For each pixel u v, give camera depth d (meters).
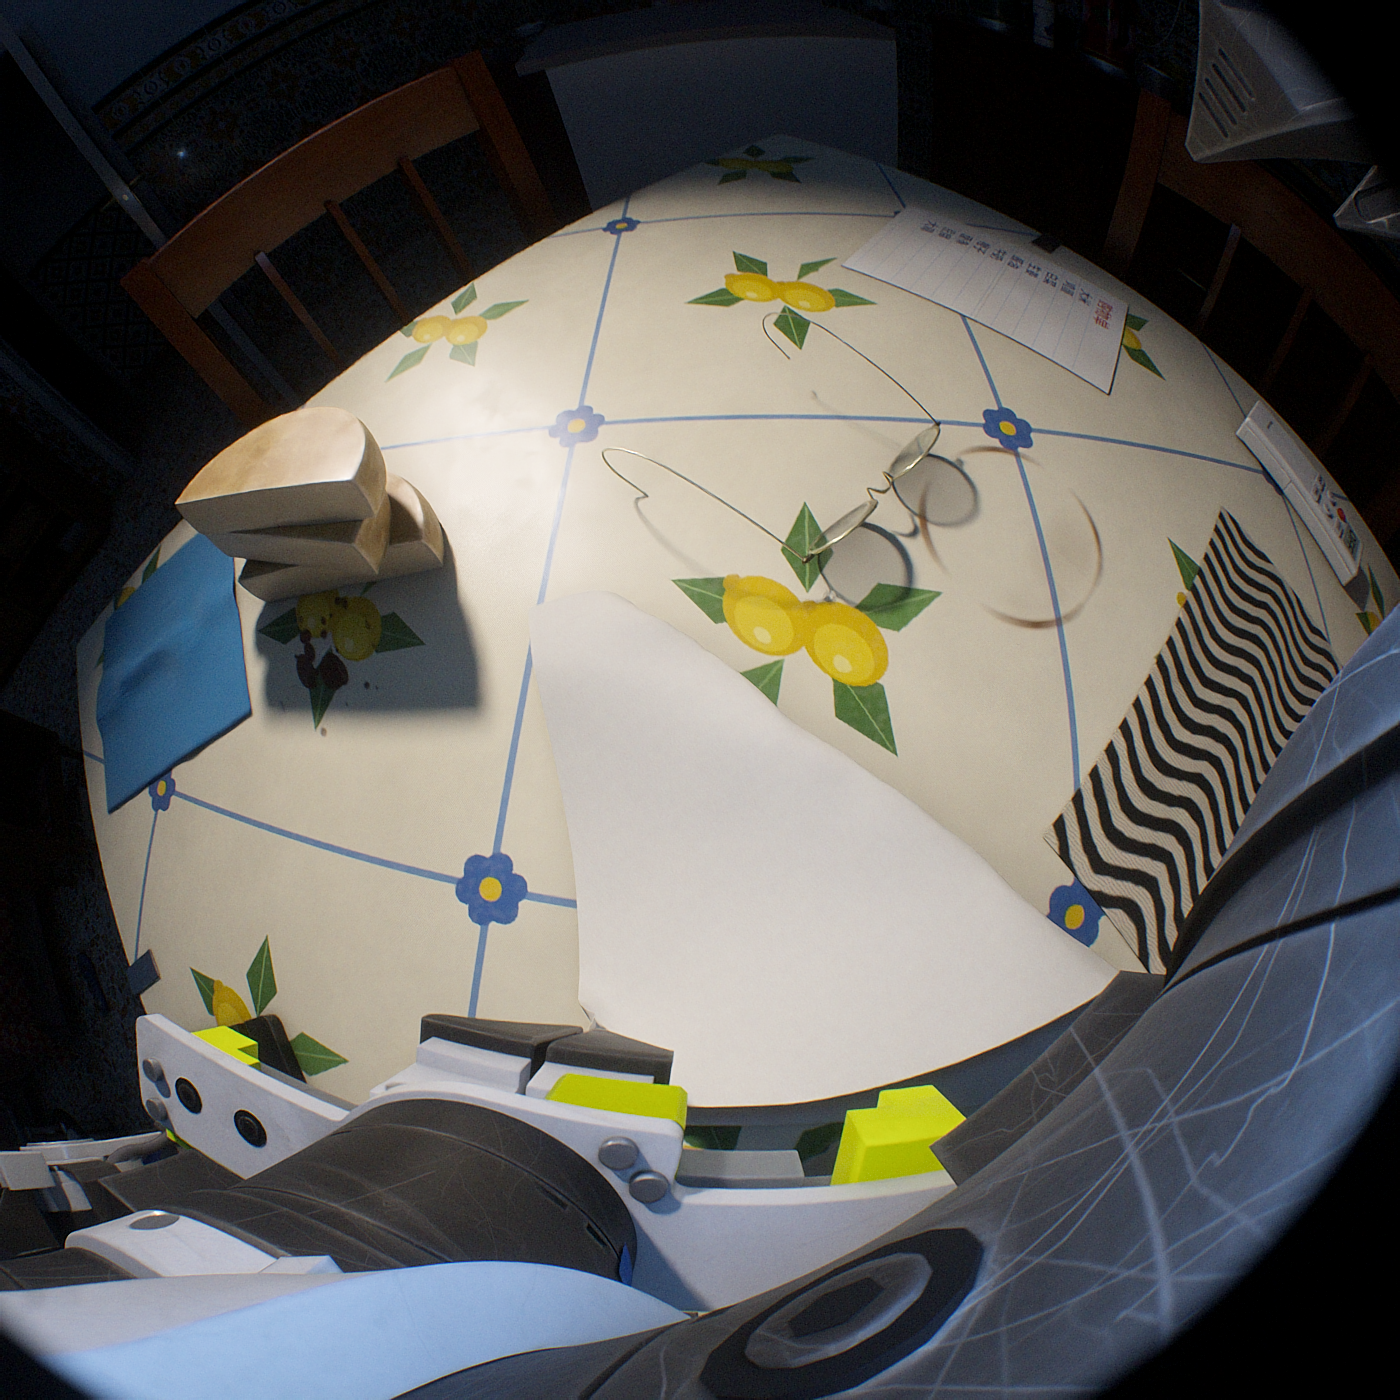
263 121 1.381
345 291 2.114
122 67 0.811
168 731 0.321
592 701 0.228
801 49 0.525
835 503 0.267
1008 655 0.214
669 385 0.326
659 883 0.195
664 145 0.724
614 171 0.775
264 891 0.258
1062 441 0.245
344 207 1.889
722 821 0.194
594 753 0.223
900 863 0.164
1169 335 0.249
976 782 0.199
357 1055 0.211
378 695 0.288
